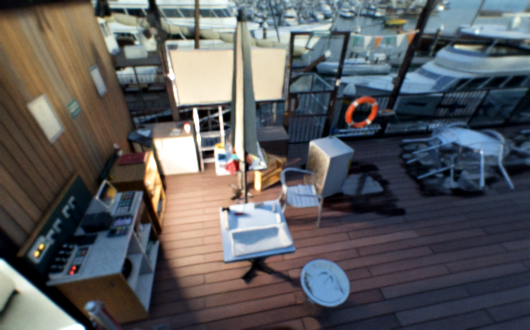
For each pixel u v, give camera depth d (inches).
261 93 170.91
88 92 106.61
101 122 115.71
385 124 210.55
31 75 74.43
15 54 69.26
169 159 160.57
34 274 67.75
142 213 109.12
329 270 93.83
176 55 145.74
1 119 62.54
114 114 131.55
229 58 152.77
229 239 95.07
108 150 120.02
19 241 64.03
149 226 112.23
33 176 70.88
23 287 106.38
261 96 172.44
